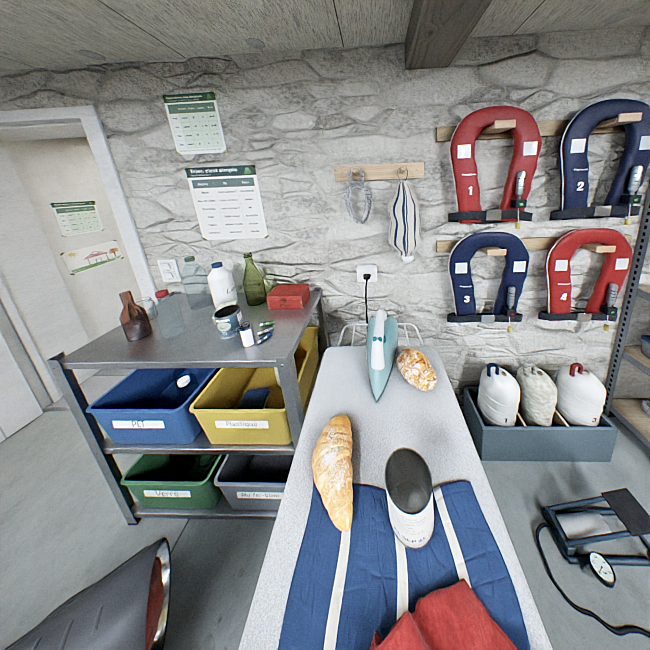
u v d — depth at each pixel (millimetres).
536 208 869
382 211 891
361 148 837
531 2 602
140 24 620
